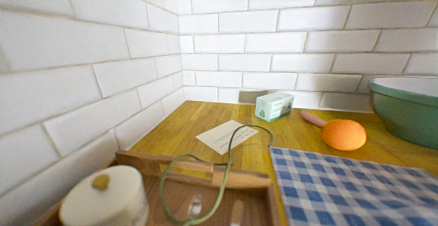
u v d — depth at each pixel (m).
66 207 0.159
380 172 0.283
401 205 0.208
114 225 0.158
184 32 0.574
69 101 0.233
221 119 0.502
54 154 0.221
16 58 0.176
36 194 0.205
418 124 0.322
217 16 0.529
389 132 0.412
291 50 0.516
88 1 0.247
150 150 0.356
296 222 0.205
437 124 0.300
